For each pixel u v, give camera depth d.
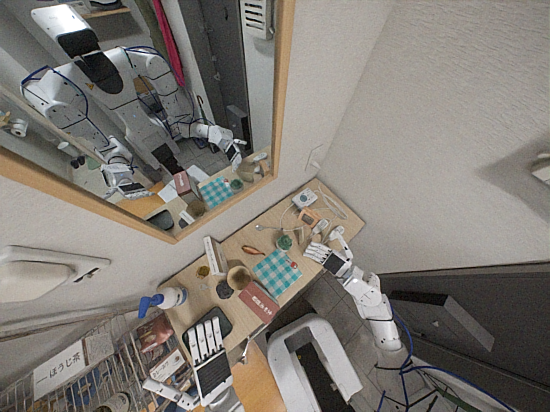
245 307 0.518
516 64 0.199
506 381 0.590
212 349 0.320
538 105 0.203
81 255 0.238
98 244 0.249
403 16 0.262
